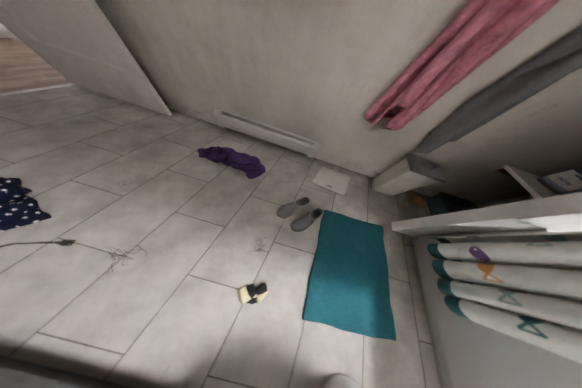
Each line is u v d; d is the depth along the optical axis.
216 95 0.910
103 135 0.841
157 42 0.721
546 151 0.687
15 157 0.656
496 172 0.861
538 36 0.421
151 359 0.413
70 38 0.730
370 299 0.637
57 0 0.593
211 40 0.651
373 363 0.517
